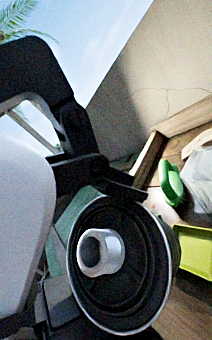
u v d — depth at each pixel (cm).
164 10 34.1
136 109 64.6
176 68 43.2
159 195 40.0
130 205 8.3
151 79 50.2
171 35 37.4
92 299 7.1
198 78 42.1
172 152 49.7
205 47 35.6
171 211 32.9
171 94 50.7
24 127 180.2
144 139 77.8
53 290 7.9
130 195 6.6
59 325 6.3
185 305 19.2
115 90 62.4
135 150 90.4
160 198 38.8
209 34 33.3
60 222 101.2
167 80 47.6
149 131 71.2
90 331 71.8
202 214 26.6
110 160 120.2
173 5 32.5
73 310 7.2
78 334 67.0
